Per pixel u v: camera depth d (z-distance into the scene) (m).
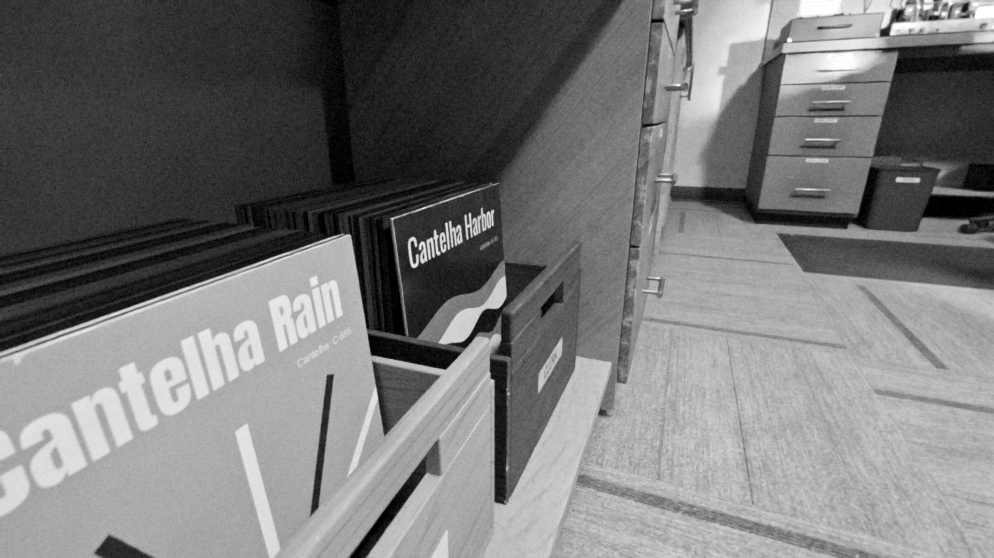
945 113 2.569
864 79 2.127
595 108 0.752
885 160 2.514
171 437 0.293
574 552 0.633
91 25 0.598
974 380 1.030
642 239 0.813
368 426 0.486
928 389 0.998
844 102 2.148
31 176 0.561
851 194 2.273
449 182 0.798
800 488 0.738
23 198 0.557
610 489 0.739
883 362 1.108
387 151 0.922
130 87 0.648
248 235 0.446
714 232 2.349
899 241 2.151
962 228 2.281
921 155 2.661
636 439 0.853
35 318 0.265
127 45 0.639
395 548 0.303
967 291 1.542
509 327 0.490
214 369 0.319
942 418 0.903
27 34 0.543
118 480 0.266
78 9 0.584
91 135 0.613
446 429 0.361
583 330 0.876
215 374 0.320
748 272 1.749
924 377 1.044
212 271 0.347
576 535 0.659
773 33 2.729
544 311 0.828
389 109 0.893
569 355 0.785
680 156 3.133
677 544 0.644
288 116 0.908
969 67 2.426
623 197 0.777
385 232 0.529
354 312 0.457
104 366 0.257
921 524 0.671
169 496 0.293
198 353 0.308
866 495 0.723
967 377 1.042
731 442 0.843
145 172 0.679
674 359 1.131
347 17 0.869
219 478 0.326
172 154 0.712
